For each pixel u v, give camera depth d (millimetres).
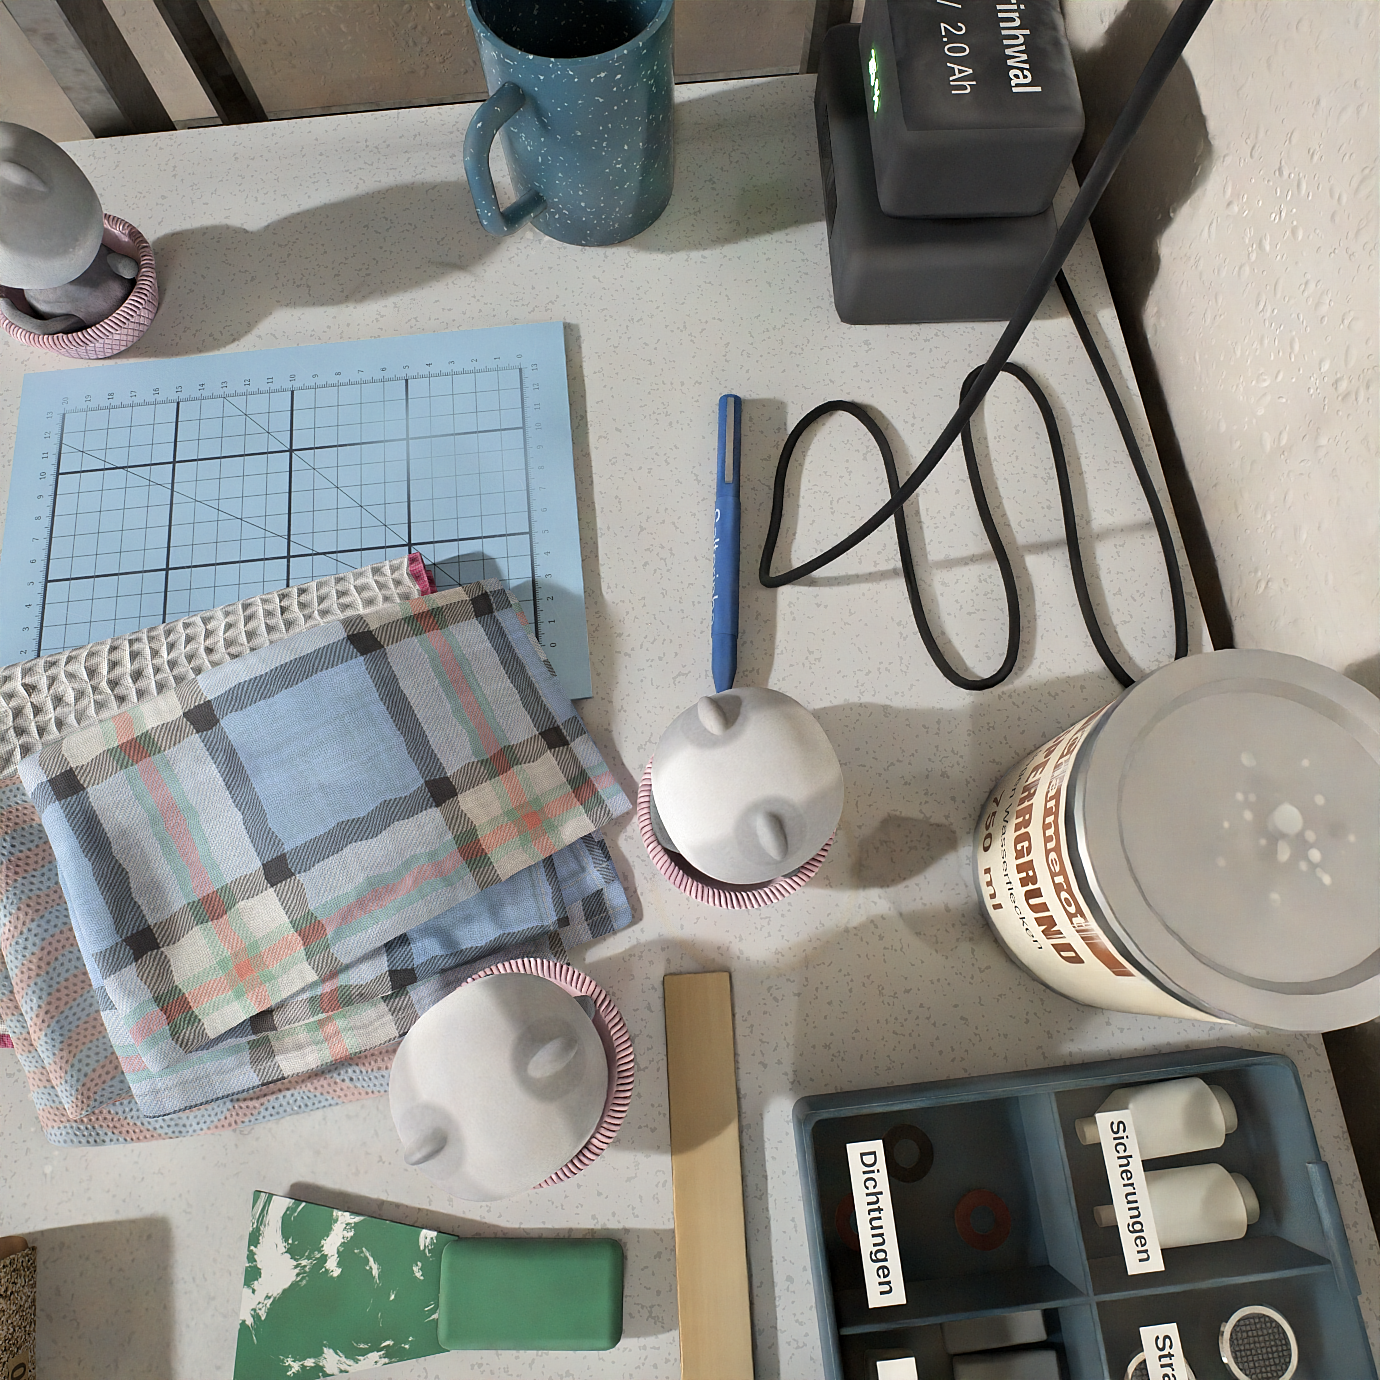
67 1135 314
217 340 415
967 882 344
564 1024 257
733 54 696
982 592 378
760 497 391
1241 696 258
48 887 309
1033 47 336
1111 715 252
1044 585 378
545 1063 244
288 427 398
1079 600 374
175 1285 307
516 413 399
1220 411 374
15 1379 290
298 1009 306
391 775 321
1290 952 238
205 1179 316
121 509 387
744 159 443
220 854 308
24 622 372
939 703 364
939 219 377
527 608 373
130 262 392
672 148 409
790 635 373
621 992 334
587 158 377
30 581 377
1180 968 233
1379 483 296
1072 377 407
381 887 312
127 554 381
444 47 666
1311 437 324
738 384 407
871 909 342
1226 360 367
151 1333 303
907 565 377
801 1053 327
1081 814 247
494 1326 293
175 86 671
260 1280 301
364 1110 322
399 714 327
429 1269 302
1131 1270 272
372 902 310
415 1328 297
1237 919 240
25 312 407
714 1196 310
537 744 350
